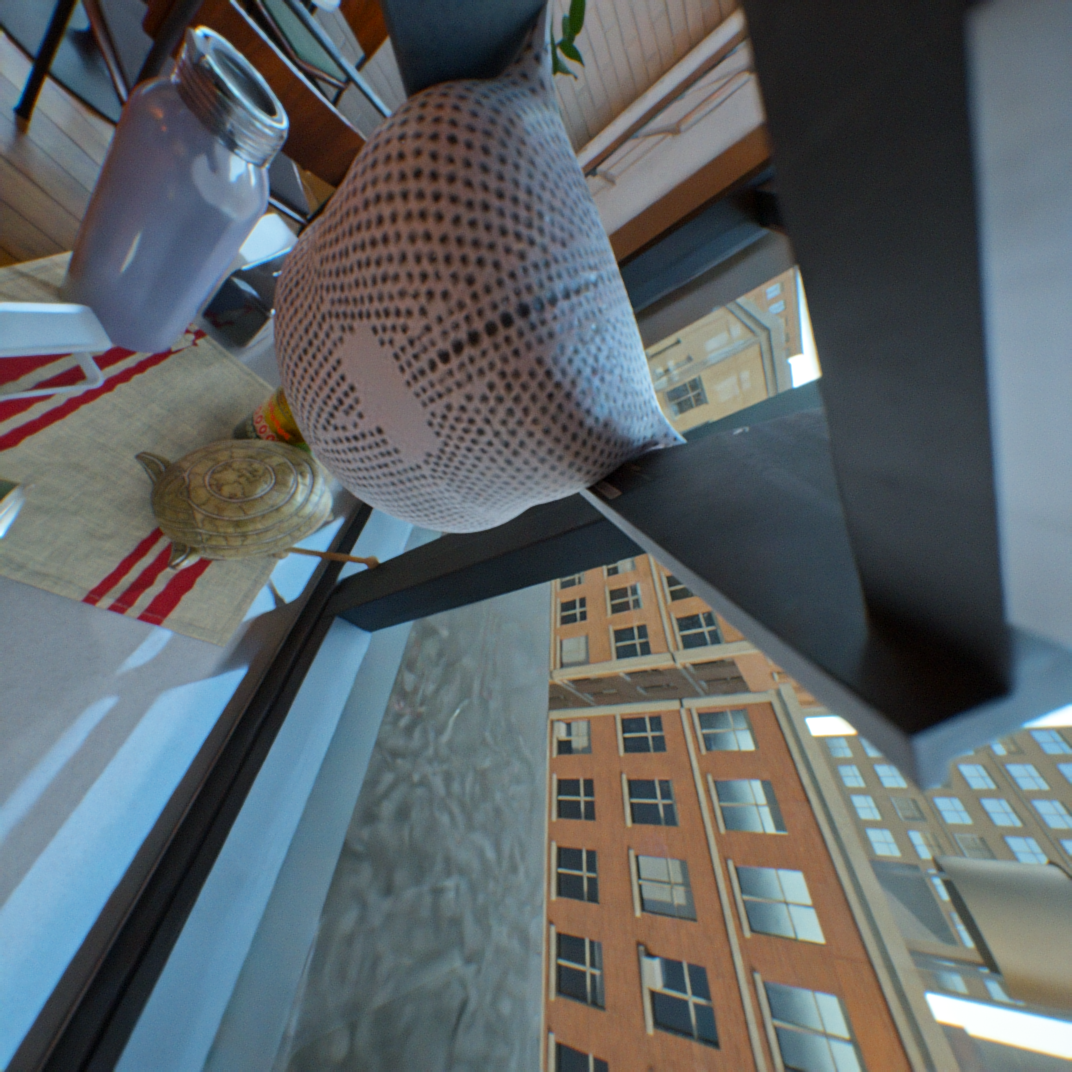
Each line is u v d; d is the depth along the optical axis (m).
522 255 0.051
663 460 0.073
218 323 0.336
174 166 0.194
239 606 0.290
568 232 0.056
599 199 0.411
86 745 0.205
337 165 0.900
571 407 0.059
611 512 0.065
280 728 0.237
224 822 0.207
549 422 0.059
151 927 0.184
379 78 1.989
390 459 0.073
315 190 1.812
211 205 0.211
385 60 1.941
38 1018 0.168
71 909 0.184
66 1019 0.174
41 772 0.190
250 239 0.424
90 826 0.197
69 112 0.990
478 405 0.057
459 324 0.052
